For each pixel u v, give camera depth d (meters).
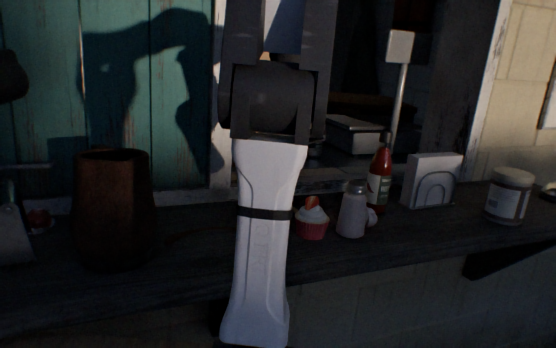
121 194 0.614
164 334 1.034
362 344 1.353
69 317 0.587
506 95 1.262
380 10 3.492
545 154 1.429
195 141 0.923
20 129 0.779
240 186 0.371
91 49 0.785
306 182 1.066
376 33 3.553
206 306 1.060
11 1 0.714
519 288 1.629
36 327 0.572
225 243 0.782
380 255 0.800
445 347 1.549
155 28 0.819
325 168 1.309
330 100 2.389
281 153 0.359
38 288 0.604
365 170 1.326
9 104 0.760
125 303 0.615
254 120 0.358
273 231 0.376
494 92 1.238
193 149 0.927
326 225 0.822
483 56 1.197
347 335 1.309
